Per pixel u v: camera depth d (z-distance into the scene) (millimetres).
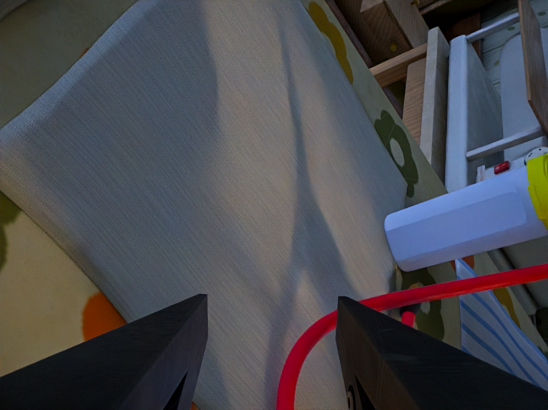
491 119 1391
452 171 1160
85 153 268
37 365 100
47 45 270
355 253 424
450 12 2243
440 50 1425
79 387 93
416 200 534
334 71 483
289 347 338
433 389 95
